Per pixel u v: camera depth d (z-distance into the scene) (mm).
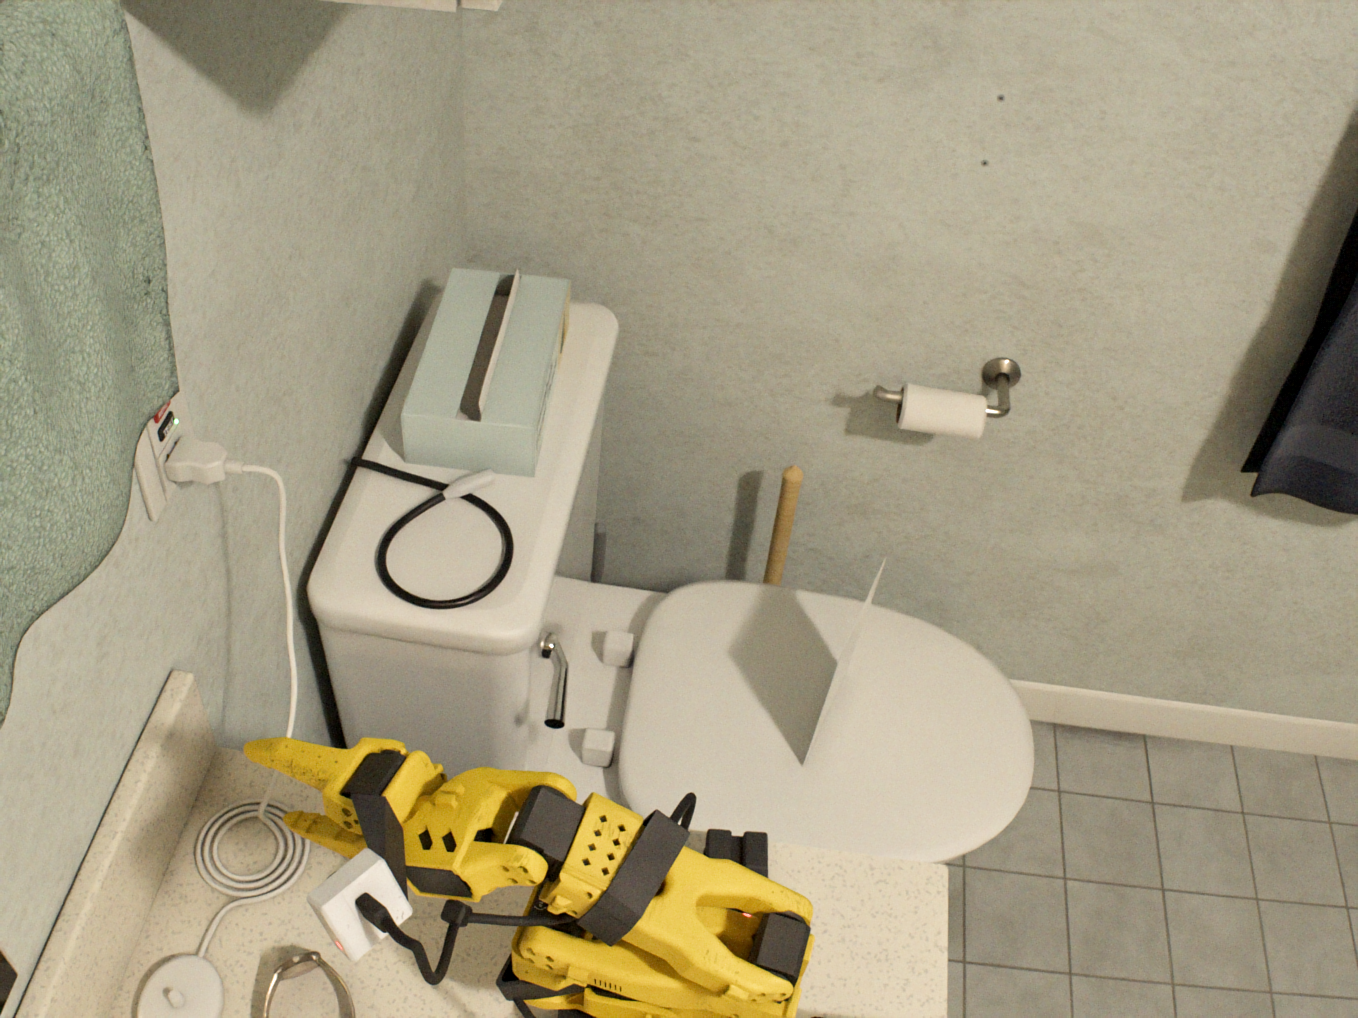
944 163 1383
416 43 1189
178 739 819
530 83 1384
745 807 1330
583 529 1409
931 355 1563
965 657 1496
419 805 626
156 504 772
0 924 637
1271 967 1708
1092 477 1659
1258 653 1847
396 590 1048
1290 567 1719
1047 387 1571
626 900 581
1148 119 1308
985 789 1364
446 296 1251
